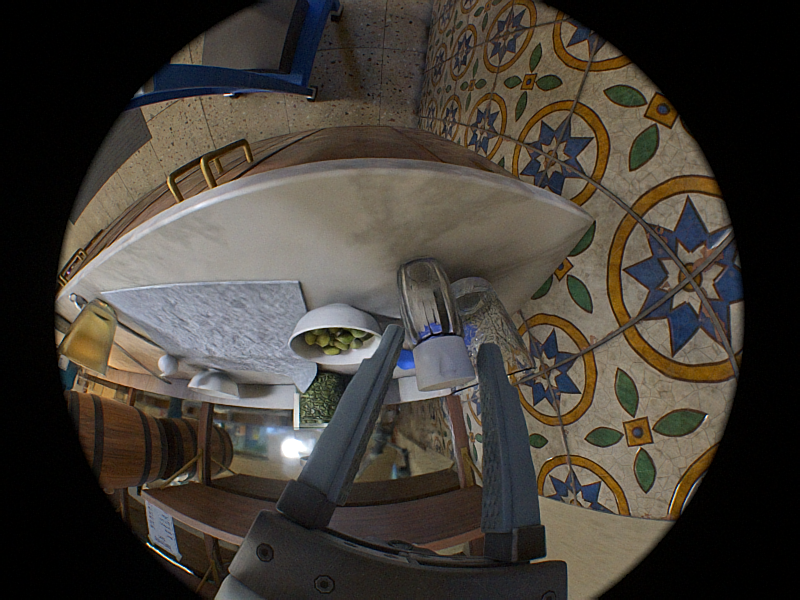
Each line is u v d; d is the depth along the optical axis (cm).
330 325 13.9
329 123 52.8
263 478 32.4
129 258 6.4
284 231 10.7
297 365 32.0
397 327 11.4
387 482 37.0
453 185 9.8
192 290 12.1
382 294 18.4
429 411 48.0
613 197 8.9
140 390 32.4
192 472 26.2
